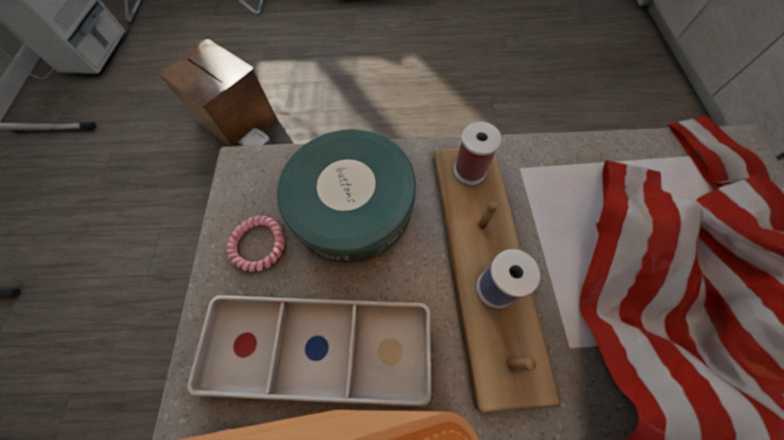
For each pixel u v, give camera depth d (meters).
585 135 0.372
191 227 1.341
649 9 1.825
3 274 1.278
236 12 1.943
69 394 1.089
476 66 1.688
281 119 1.573
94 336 1.166
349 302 0.281
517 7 1.885
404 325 0.286
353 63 1.723
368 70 1.698
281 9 1.941
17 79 1.708
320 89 1.650
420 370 0.271
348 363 0.262
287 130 1.543
